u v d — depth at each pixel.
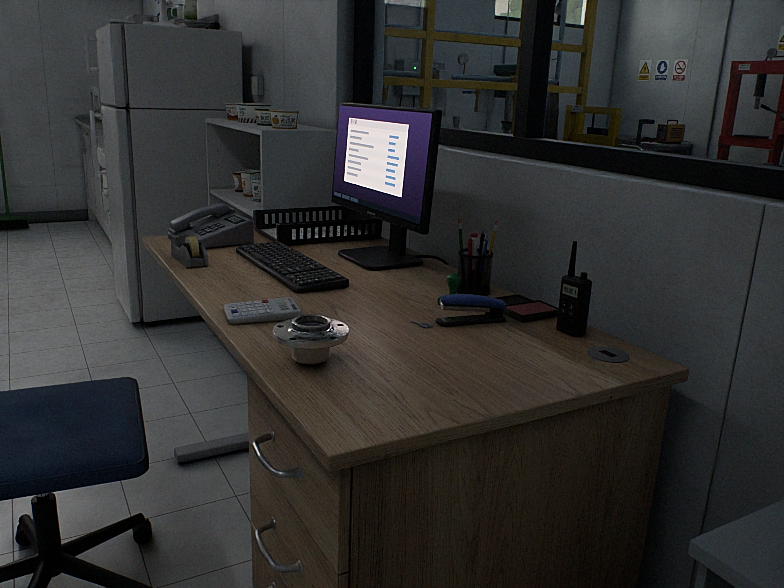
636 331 1.386
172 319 3.549
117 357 3.035
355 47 2.503
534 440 1.062
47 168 5.673
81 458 1.371
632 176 1.418
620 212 1.391
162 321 3.513
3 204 5.584
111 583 1.551
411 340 1.279
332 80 2.544
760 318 1.145
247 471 2.183
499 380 1.116
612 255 1.422
